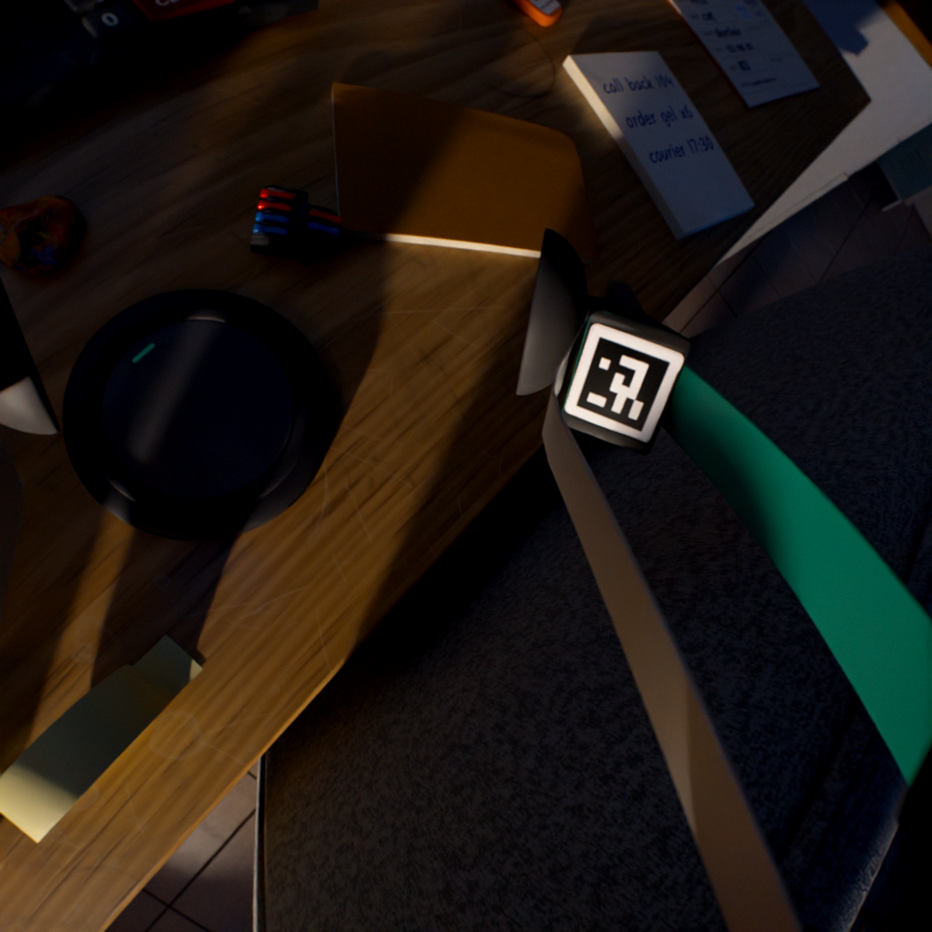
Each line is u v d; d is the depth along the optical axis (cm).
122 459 14.7
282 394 17.1
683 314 130.4
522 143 22.9
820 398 14.6
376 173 19.5
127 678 12.6
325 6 19.5
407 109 20.4
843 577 5.1
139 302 15.3
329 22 19.5
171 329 15.6
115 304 15.5
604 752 9.5
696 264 28.2
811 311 20.1
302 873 13.3
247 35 17.8
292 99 18.6
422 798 12.1
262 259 17.8
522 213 22.5
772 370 18.0
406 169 20.1
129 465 14.8
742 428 6.9
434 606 24.6
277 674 17.1
